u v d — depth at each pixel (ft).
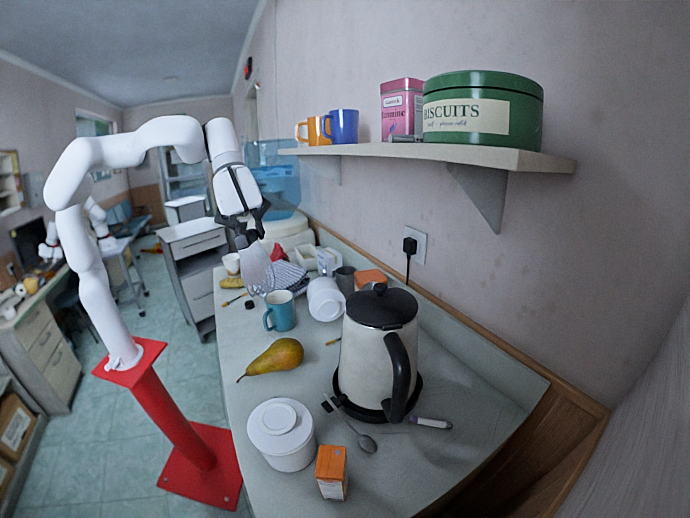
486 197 1.224
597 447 0.635
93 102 8.235
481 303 1.629
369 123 2.380
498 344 1.486
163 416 2.271
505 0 0.892
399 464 1.074
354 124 2.078
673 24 0.294
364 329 1.197
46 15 2.074
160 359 5.125
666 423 0.258
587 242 0.940
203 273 5.499
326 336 2.107
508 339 1.451
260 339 2.055
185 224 5.900
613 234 0.813
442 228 1.850
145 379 2.099
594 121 0.774
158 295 7.875
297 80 3.879
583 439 0.893
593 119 0.775
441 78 0.839
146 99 11.903
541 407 1.192
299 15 3.300
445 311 1.896
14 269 3.362
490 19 1.028
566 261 1.057
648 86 0.493
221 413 4.026
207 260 5.941
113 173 11.401
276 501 0.873
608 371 0.840
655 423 0.308
